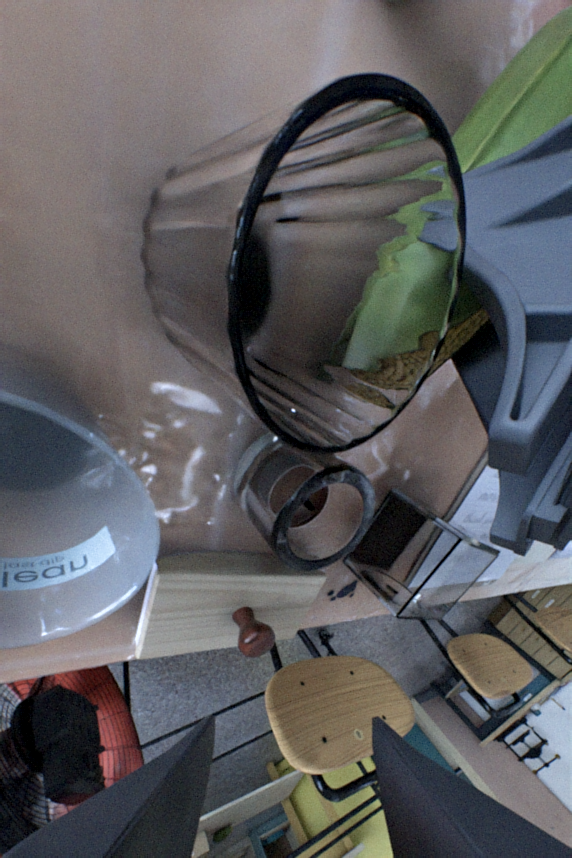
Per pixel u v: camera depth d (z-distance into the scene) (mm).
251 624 221
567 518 125
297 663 743
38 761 678
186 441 180
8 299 122
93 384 147
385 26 127
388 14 126
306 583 256
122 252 128
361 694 767
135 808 75
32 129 105
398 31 130
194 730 115
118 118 111
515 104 124
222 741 2212
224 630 243
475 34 140
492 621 3398
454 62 142
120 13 101
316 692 710
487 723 3510
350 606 376
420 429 258
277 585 240
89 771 680
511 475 163
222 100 119
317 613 351
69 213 117
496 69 150
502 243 114
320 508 217
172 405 166
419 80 140
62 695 728
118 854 65
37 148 107
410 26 130
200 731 114
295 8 115
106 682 1062
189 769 101
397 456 264
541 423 82
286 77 123
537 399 82
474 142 131
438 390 243
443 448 285
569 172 107
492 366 174
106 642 238
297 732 606
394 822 105
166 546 213
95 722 796
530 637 3107
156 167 120
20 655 212
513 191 116
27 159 108
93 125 110
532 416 82
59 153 110
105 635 234
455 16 135
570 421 156
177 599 203
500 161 119
